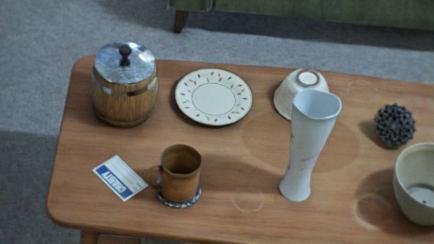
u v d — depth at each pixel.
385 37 2.893
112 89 1.903
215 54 2.777
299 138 1.765
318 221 1.881
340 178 1.958
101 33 2.791
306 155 1.798
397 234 1.878
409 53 2.856
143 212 1.856
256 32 2.855
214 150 1.976
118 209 1.856
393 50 2.858
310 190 1.927
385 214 1.908
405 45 2.878
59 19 2.813
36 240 2.300
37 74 2.659
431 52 2.868
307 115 1.816
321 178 1.954
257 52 2.799
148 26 2.829
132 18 2.845
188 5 2.657
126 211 1.854
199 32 2.832
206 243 1.839
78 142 1.957
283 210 1.891
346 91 2.124
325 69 2.778
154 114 2.026
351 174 1.968
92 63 2.108
